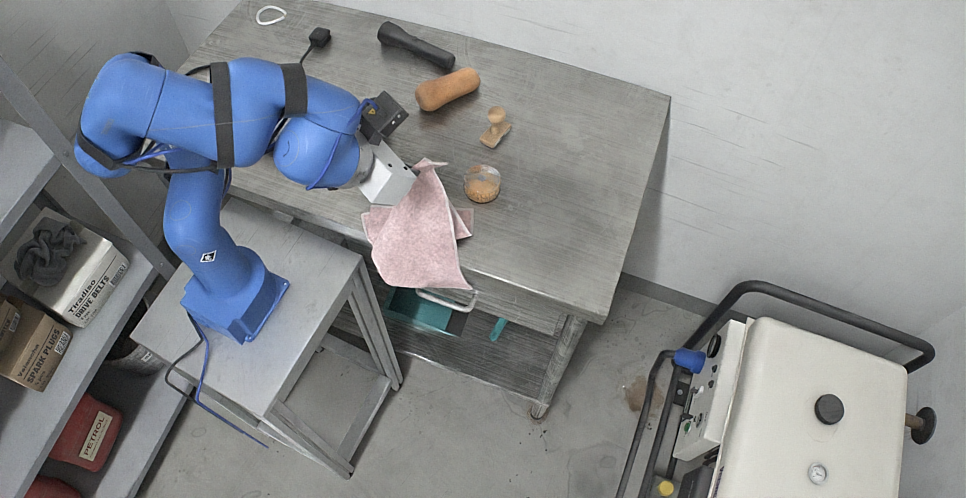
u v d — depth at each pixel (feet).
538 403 5.070
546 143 3.628
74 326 4.030
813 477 3.523
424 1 3.965
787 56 3.237
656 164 4.501
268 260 3.492
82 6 4.060
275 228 3.598
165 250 6.207
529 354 5.220
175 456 5.321
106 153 1.988
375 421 5.560
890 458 3.571
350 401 5.646
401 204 2.990
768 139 3.836
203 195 2.641
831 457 3.588
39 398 3.755
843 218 4.136
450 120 3.704
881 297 4.691
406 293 5.468
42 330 3.649
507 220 3.359
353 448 5.004
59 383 3.816
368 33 4.093
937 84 2.915
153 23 4.868
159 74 1.887
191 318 3.212
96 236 4.028
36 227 3.877
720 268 5.305
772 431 3.681
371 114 2.430
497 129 3.551
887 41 2.856
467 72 3.699
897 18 2.721
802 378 3.856
